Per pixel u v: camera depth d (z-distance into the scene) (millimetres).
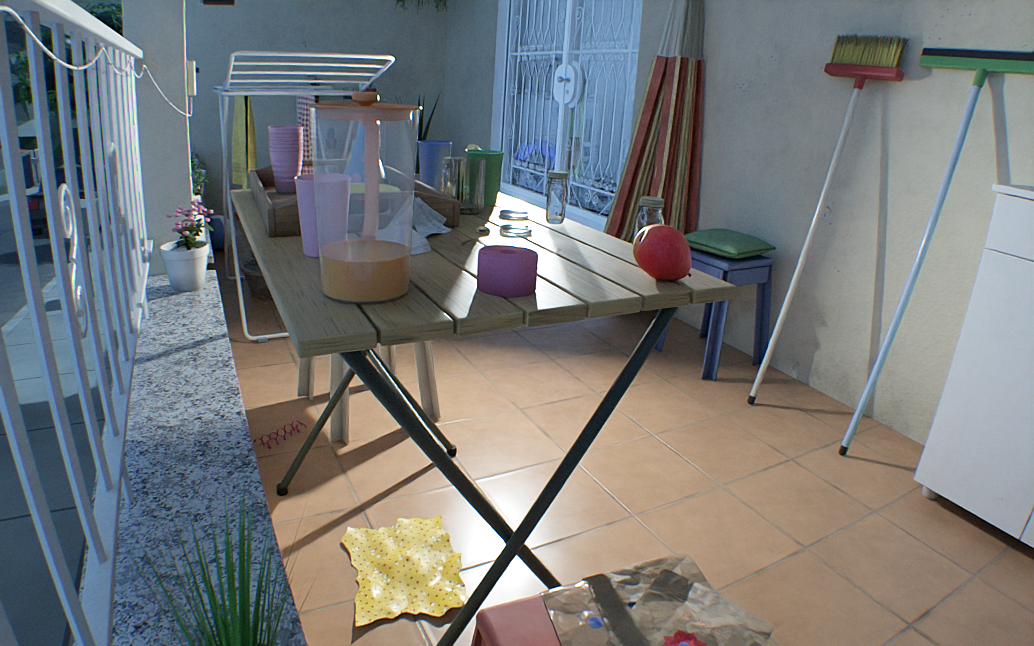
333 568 1287
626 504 1579
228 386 1028
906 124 1848
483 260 726
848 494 1648
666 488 1653
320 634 1114
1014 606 1228
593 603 680
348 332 600
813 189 2203
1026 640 1135
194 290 1469
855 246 2078
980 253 1694
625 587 704
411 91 4951
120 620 546
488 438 1843
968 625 1180
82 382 544
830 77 2068
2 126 366
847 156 2059
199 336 1214
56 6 442
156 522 689
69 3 494
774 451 1855
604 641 629
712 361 2310
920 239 1861
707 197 2683
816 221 1997
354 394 2037
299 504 1480
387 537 1391
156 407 939
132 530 670
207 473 793
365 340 608
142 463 796
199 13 4010
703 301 817
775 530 1495
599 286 792
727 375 2367
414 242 889
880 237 1988
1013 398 1371
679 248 801
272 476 1575
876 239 2003
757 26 2312
